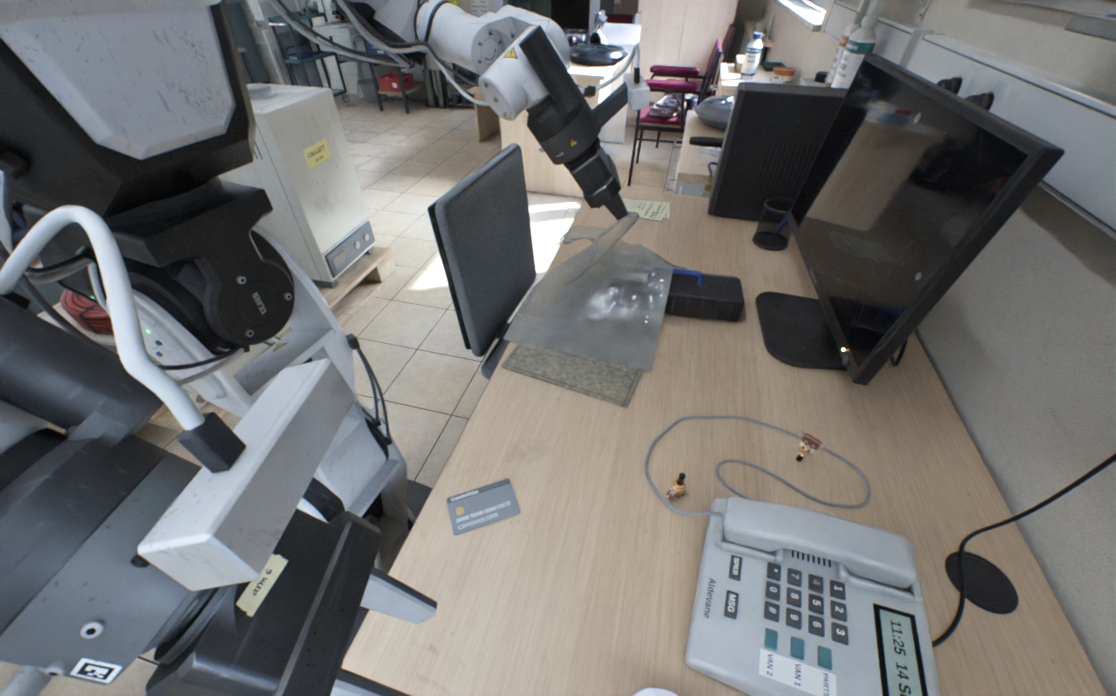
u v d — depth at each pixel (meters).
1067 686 0.429
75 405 0.184
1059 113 0.569
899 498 0.577
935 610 0.478
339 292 1.972
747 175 1.097
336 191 1.884
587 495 0.577
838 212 0.709
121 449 0.190
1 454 0.168
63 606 0.161
